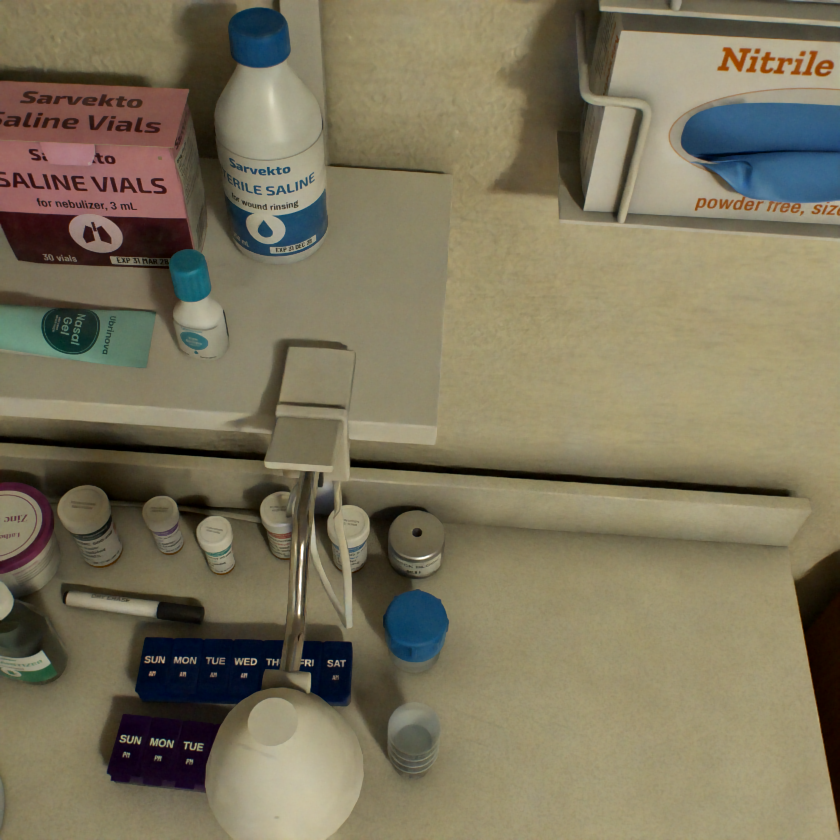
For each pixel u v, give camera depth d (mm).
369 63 641
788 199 580
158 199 581
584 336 836
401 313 612
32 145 552
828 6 510
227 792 498
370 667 927
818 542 1076
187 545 997
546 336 839
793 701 921
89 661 921
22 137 549
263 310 610
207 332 562
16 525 923
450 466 1003
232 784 493
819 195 582
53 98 570
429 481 969
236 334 597
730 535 1007
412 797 858
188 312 555
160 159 559
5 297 609
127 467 974
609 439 950
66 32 636
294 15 604
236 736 484
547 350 853
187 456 977
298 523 539
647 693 921
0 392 565
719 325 816
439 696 912
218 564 959
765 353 839
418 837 838
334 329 603
